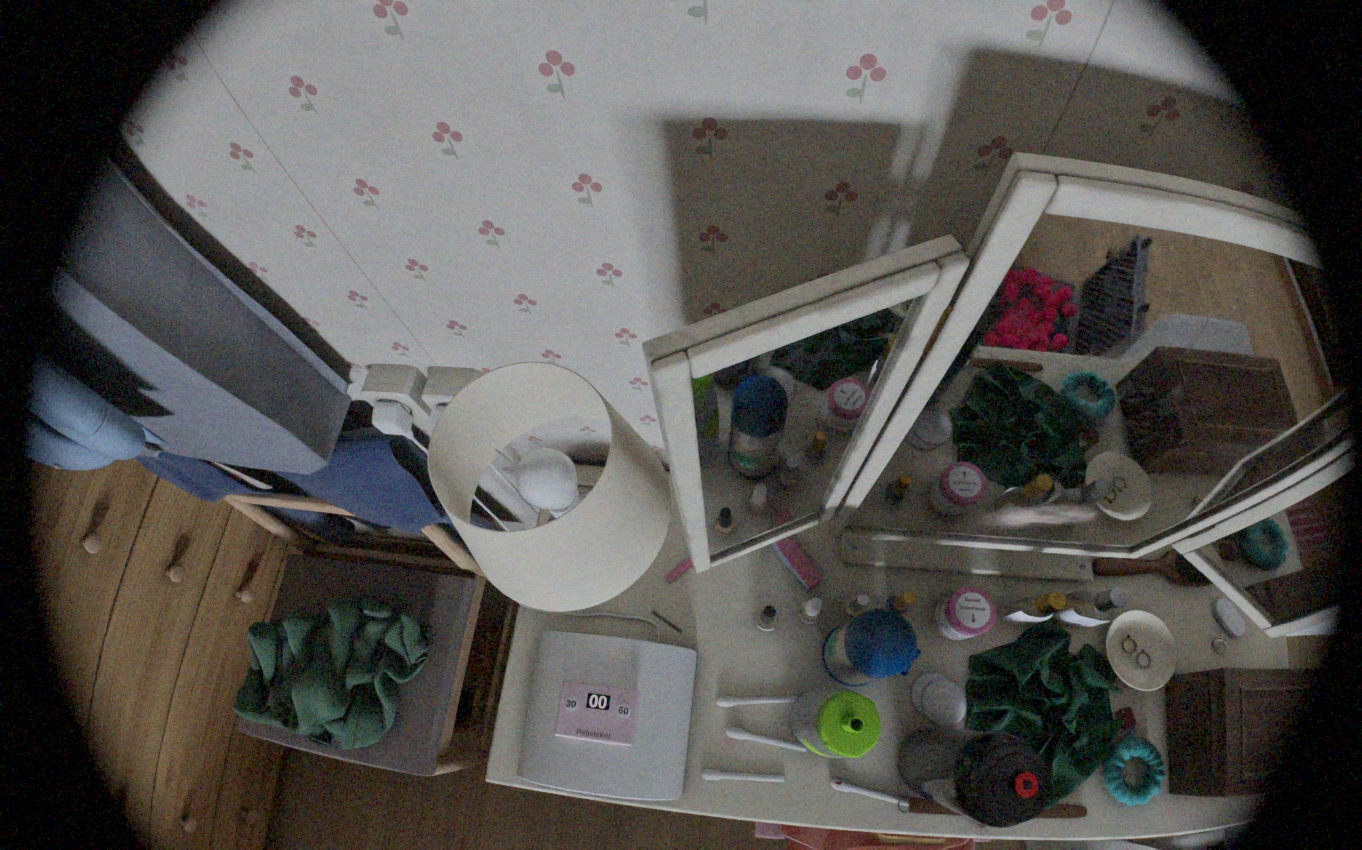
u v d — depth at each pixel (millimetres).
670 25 287
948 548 756
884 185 368
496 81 326
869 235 410
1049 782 454
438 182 404
